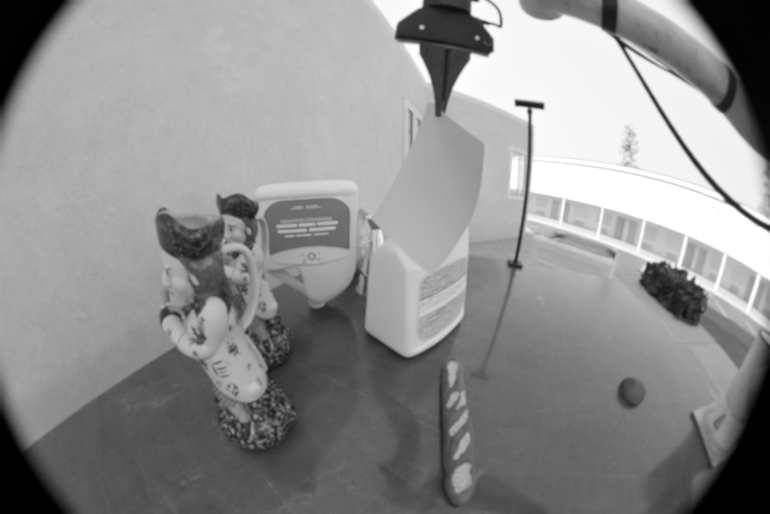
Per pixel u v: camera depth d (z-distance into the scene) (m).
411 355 0.386
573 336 0.408
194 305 0.155
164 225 0.118
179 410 0.224
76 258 0.216
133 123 0.290
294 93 0.795
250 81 0.585
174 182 0.463
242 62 0.520
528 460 0.182
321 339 0.446
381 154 1.744
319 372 0.361
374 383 0.344
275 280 0.933
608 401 0.217
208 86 0.453
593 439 0.168
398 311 0.373
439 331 0.420
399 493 0.171
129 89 0.234
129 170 0.325
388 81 1.616
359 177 1.480
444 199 0.309
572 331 0.425
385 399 0.313
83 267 0.237
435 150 0.300
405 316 0.365
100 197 0.263
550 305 0.549
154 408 0.206
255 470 0.178
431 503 0.155
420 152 0.321
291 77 0.747
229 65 0.482
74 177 0.177
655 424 0.116
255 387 0.192
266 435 0.200
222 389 0.177
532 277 0.738
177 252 0.129
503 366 0.361
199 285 0.149
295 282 0.534
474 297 0.615
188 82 0.387
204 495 0.119
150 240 0.425
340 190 0.428
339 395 0.317
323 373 0.360
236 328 0.187
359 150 1.414
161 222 0.117
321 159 1.081
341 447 0.232
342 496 0.166
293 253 0.457
